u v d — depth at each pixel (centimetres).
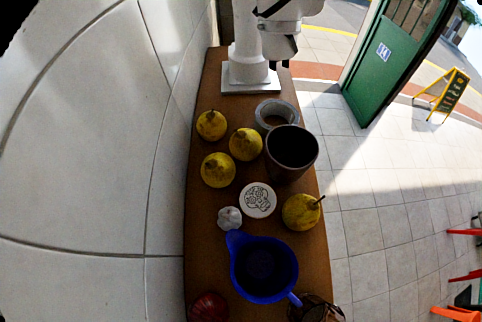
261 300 22.3
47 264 6.7
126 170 18.4
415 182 132.5
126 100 17.4
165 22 23.5
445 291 95.8
